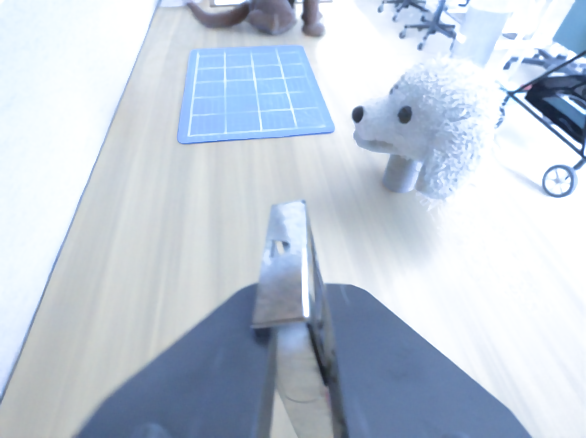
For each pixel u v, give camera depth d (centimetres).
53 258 29.2
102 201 34.0
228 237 31.2
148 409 6.2
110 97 44.7
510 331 25.6
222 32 65.1
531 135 166.7
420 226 32.5
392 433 5.7
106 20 46.0
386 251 30.4
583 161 123.5
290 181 36.5
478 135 25.6
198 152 39.7
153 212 33.1
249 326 9.0
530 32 238.8
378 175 37.5
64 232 31.2
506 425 5.9
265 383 7.1
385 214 33.5
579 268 113.7
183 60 56.4
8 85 25.8
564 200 135.8
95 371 23.1
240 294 11.0
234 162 38.5
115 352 24.0
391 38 248.7
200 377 7.1
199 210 33.4
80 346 24.2
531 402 22.3
